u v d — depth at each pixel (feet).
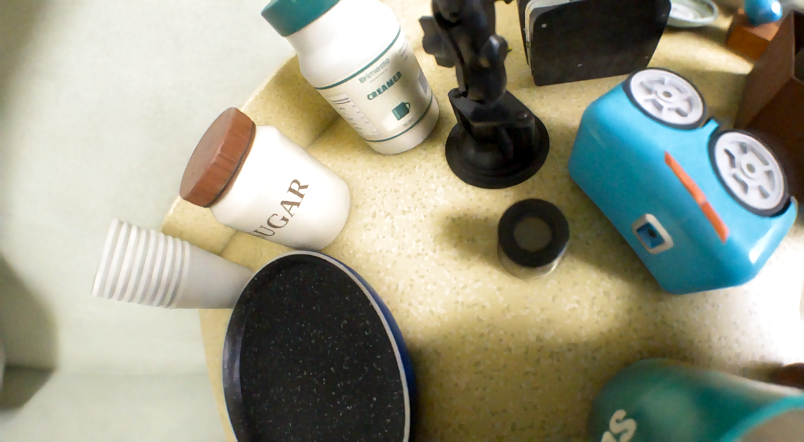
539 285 0.465
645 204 0.292
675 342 0.302
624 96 0.293
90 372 0.820
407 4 0.785
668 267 0.292
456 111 0.563
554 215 0.381
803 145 0.167
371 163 0.792
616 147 0.300
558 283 0.450
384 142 0.688
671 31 0.492
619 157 0.301
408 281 0.590
